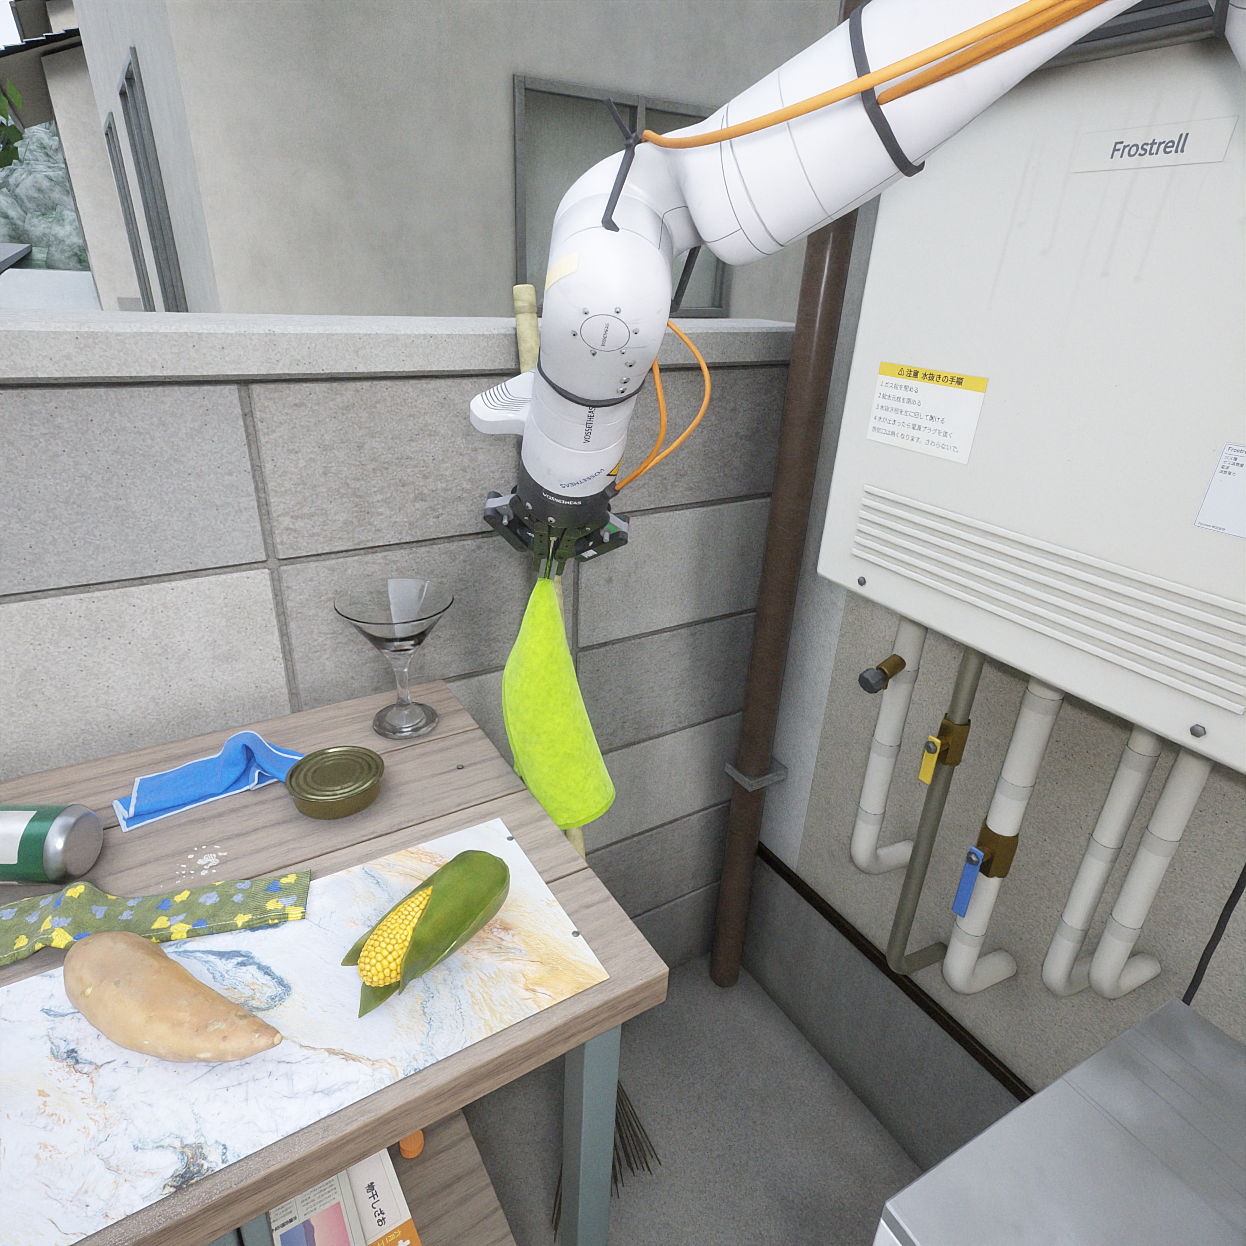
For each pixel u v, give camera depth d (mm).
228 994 585
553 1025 573
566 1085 695
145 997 524
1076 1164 495
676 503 1141
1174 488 578
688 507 1163
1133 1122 521
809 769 1343
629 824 1366
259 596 880
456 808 787
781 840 1449
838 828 1309
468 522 978
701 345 1044
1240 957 827
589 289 401
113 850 716
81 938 613
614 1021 610
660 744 1327
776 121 293
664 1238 1186
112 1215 456
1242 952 825
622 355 437
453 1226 978
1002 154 639
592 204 416
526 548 688
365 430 869
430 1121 540
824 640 1252
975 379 692
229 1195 469
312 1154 492
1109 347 597
